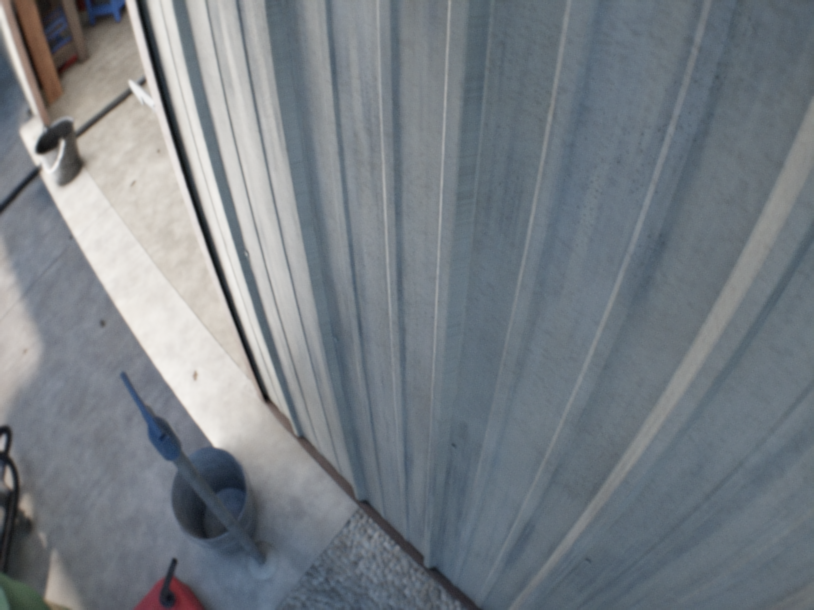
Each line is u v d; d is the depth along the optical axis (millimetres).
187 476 1101
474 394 803
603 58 366
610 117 393
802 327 352
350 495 1758
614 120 391
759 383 414
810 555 457
